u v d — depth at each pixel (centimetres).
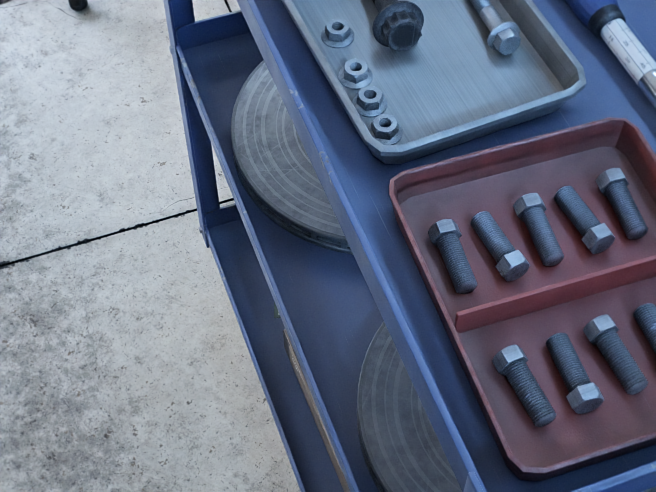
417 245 65.0
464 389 62.8
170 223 173.0
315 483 134.2
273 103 119.1
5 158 180.5
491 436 61.2
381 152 69.1
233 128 117.0
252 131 116.8
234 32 127.1
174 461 150.1
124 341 160.8
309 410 139.8
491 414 58.6
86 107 186.9
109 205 175.0
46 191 176.6
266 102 119.1
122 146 182.0
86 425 153.2
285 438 133.2
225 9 200.4
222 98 122.8
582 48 78.3
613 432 60.9
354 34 78.5
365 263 65.6
